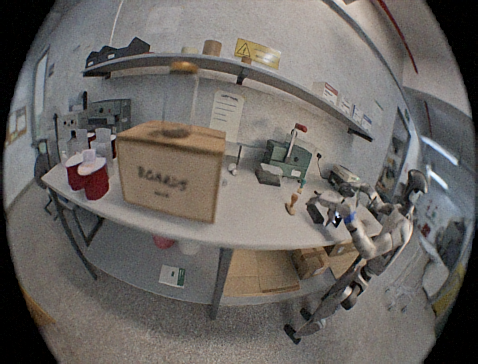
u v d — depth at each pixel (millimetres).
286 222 534
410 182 292
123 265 695
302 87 624
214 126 913
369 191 591
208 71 824
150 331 569
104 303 515
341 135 1032
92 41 418
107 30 446
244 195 626
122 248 793
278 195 698
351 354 467
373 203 596
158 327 623
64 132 302
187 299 713
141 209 393
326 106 743
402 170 1519
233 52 786
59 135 632
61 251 470
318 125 981
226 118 902
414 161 1525
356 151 1206
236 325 816
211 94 828
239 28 709
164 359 445
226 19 669
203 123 899
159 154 338
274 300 830
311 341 697
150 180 365
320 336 722
